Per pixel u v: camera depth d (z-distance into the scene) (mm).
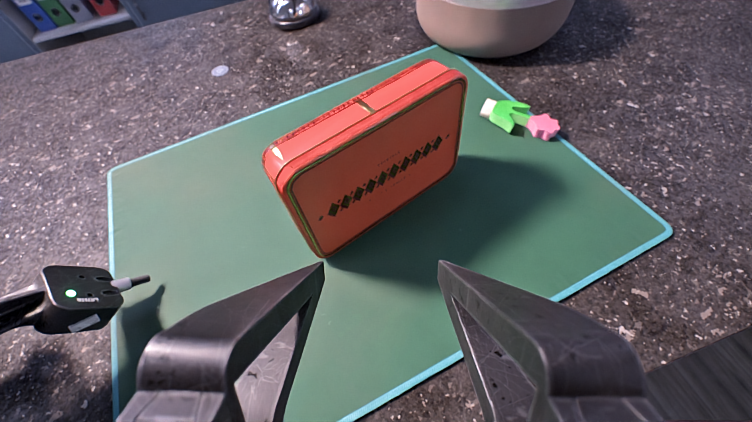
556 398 64
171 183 367
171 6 1607
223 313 85
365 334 258
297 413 233
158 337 72
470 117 381
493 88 405
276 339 113
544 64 427
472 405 228
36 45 1555
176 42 549
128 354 267
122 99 472
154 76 498
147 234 332
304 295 118
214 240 320
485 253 286
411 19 519
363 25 523
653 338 241
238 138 398
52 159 414
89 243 336
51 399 256
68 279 242
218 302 93
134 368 260
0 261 334
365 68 458
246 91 455
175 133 419
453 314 124
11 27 1472
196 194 355
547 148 345
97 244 334
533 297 92
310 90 442
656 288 260
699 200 299
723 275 260
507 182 326
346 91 429
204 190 357
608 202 303
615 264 270
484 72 429
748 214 287
